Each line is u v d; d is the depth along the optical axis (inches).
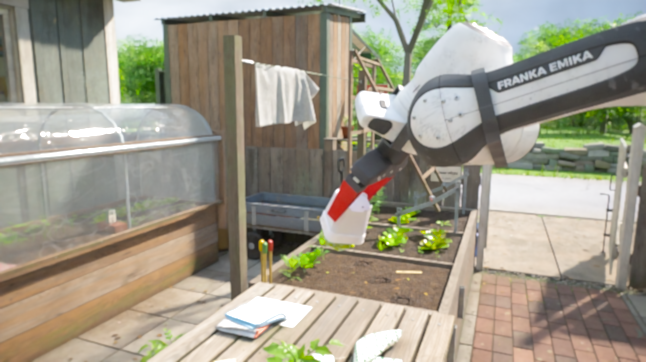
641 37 14.13
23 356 92.11
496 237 184.67
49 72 129.81
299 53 165.97
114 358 95.14
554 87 15.67
